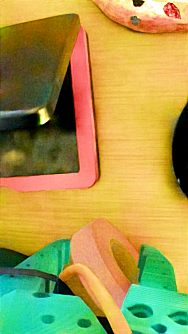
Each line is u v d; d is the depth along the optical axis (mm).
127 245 164
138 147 165
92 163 157
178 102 159
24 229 184
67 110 159
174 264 167
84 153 158
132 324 66
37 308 69
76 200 175
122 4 144
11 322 64
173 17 139
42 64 110
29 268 112
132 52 161
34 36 133
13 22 173
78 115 156
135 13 144
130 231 171
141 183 167
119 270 131
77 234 144
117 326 59
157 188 165
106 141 169
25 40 132
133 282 152
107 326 75
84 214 175
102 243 136
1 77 110
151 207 167
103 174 171
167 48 157
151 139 164
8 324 64
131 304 73
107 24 162
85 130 156
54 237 180
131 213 169
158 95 161
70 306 71
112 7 147
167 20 142
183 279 167
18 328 62
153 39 158
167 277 111
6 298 76
